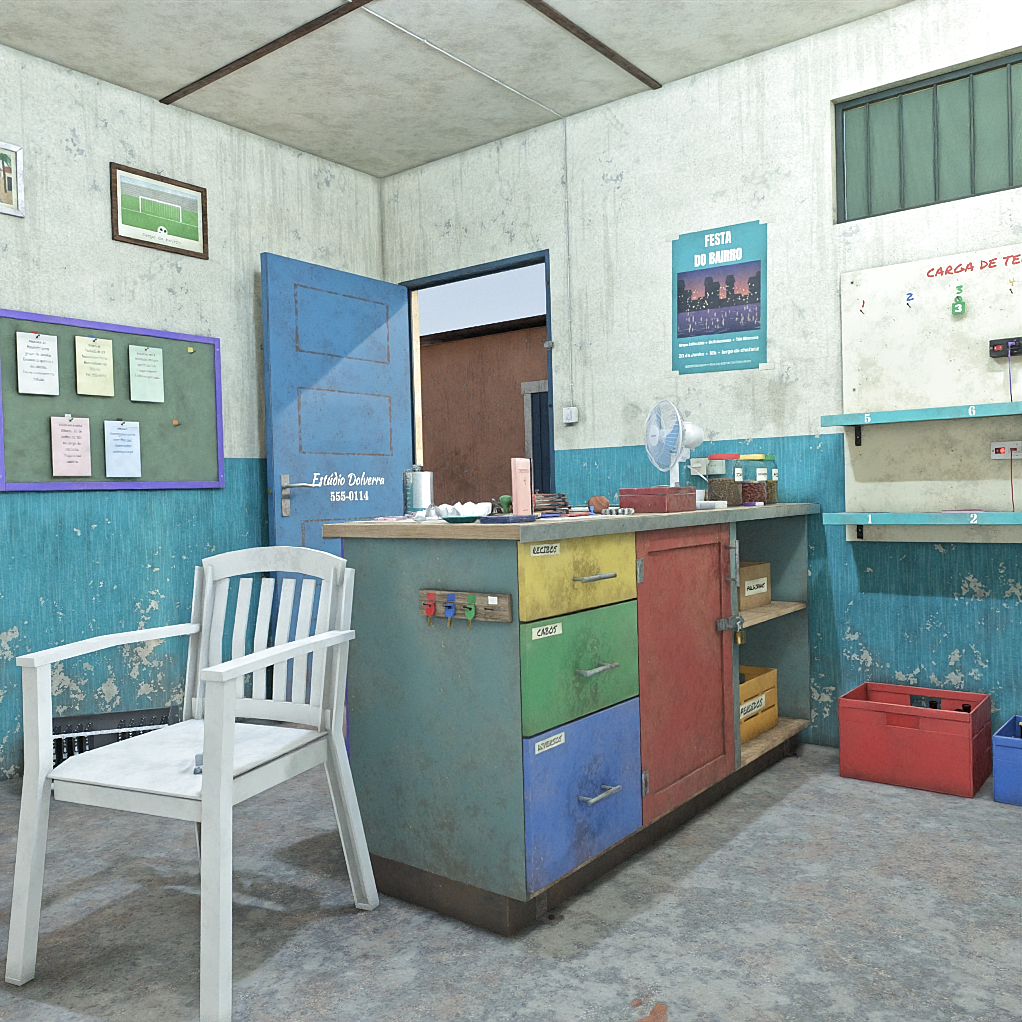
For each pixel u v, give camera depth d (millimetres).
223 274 3906
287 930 2021
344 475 4187
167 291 3696
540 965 1843
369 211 4590
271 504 3863
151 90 3585
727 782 2848
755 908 2067
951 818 2586
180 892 2232
